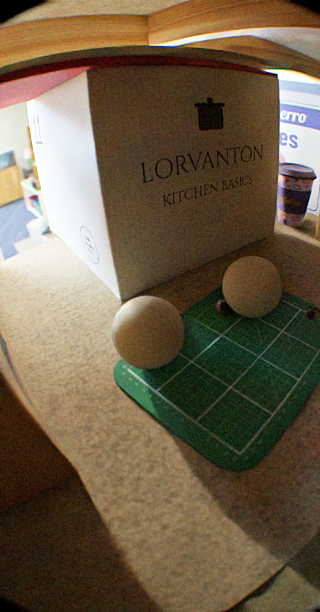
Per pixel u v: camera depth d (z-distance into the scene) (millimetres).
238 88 317
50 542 173
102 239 361
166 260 407
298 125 507
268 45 548
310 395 271
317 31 203
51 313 393
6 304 417
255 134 377
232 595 136
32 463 184
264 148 402
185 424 259
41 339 356
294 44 527
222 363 309
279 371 295
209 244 440
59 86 281
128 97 255
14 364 254
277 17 216
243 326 348
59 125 328
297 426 247
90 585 146
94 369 317
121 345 275
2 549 159
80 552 169
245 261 326
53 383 304
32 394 292
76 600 132
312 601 738
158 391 289
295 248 484
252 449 234
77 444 249
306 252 474
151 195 340
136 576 155
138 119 277
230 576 150
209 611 126
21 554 159
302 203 511
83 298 413
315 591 785
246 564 157
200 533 183
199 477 221
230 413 264
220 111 324
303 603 744
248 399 273
